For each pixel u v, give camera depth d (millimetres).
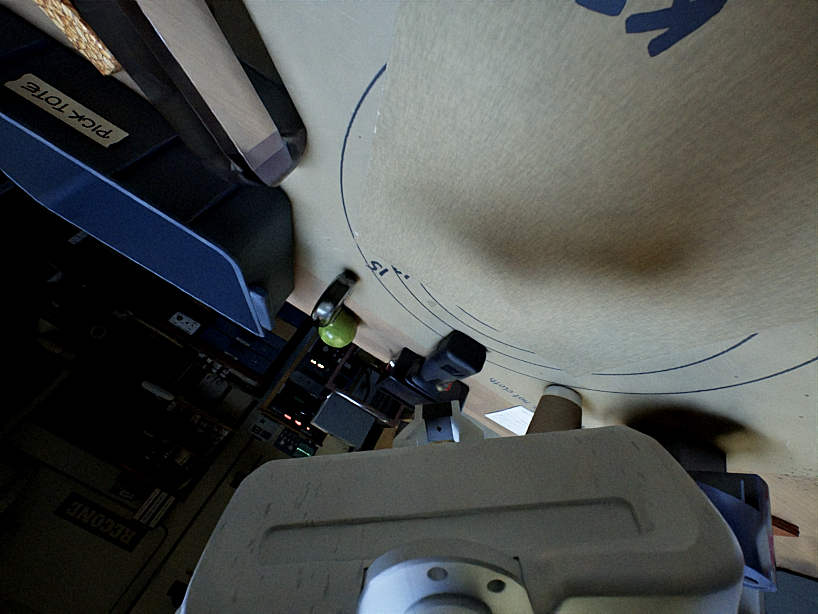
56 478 2387
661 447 135
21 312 2657
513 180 209
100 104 307
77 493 2396
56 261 2272
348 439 1621
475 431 175
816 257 166
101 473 2478
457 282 325
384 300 443
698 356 262
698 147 152
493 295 315
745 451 336
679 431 355
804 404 251
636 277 224
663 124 152
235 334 2527
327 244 394
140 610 2296
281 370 3178
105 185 534
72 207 509
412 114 205
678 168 163
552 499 123
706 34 124
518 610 103
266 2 196
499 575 98
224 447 2781
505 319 338
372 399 3225
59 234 2393
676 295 221
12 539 2211
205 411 2632
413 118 207
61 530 2303
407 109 204
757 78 127
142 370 2750
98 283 2311
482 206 237
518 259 262
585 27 138
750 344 230
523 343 359
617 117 158
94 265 2824
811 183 144
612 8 130
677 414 339
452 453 152
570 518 118
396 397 591
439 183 238
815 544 430
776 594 543
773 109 132
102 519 2384
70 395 2560
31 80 290
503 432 680
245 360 2486
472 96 180
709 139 148
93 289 2690
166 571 2410
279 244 382
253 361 2502
